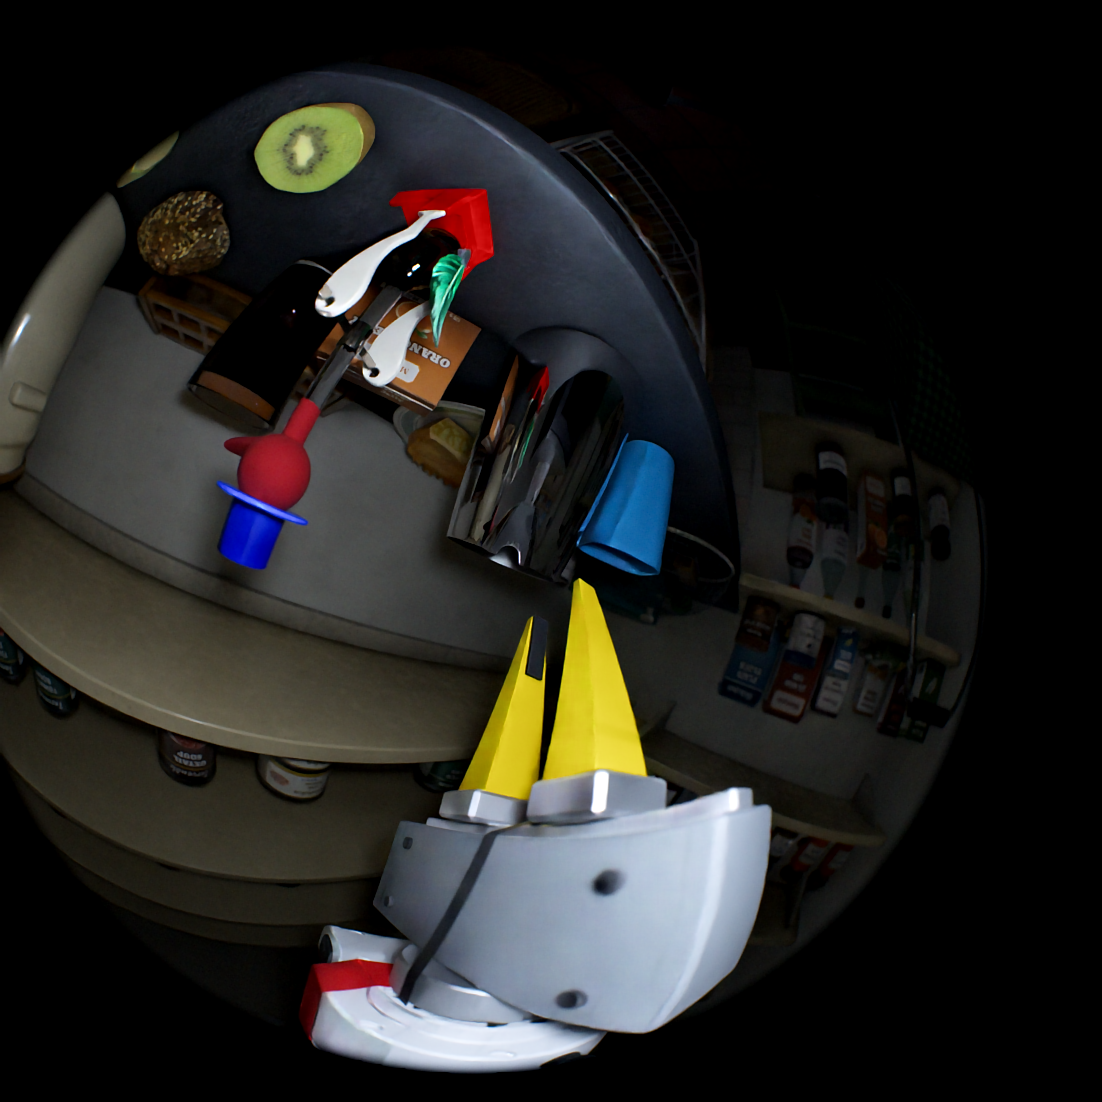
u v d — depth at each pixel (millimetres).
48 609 76
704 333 362
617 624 876
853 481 340
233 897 188
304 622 434
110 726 198
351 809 413
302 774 250
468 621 654
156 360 221
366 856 317
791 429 406
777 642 465
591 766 64
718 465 215
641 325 132
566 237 95
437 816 485
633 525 224
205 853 156
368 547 498
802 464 458
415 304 175
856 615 234
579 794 57
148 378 222
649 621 463
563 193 68
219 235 88
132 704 115
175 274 98
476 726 391
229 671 238
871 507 262
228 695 205
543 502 164
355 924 374
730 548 338
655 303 113
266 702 232
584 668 95
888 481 223
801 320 371
